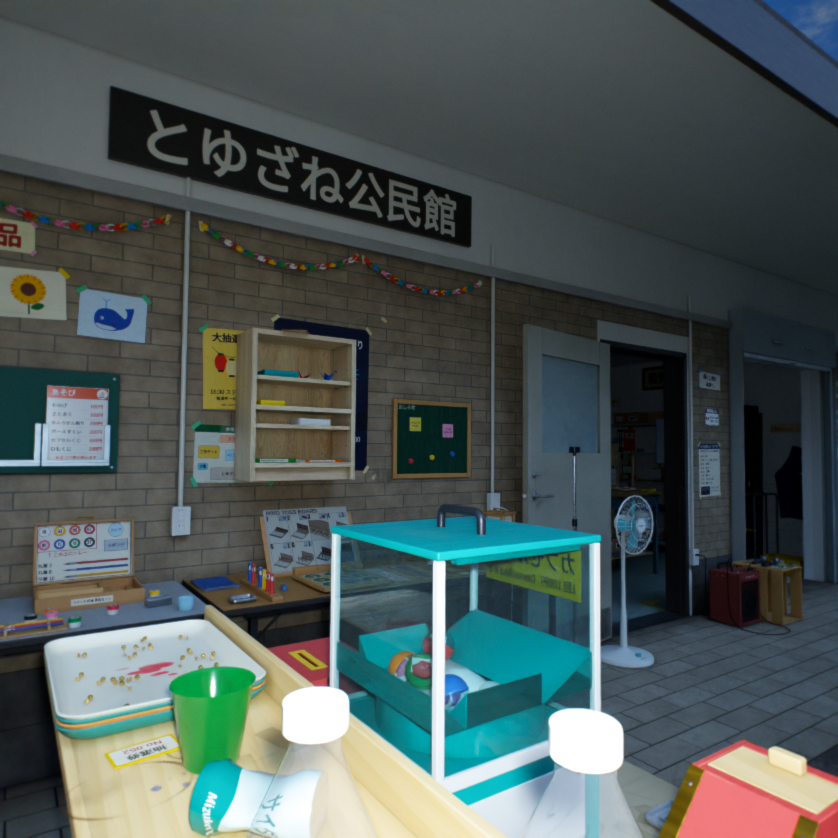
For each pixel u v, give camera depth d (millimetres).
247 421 2629
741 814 485
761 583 4585
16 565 2295
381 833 525
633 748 2593
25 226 2346
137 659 899
